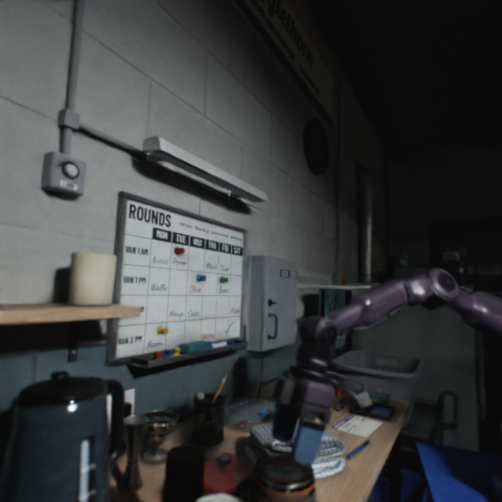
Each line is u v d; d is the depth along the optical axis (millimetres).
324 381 544
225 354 1168
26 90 653
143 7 905
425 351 1971
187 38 1051
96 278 622
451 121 3354
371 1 2014
